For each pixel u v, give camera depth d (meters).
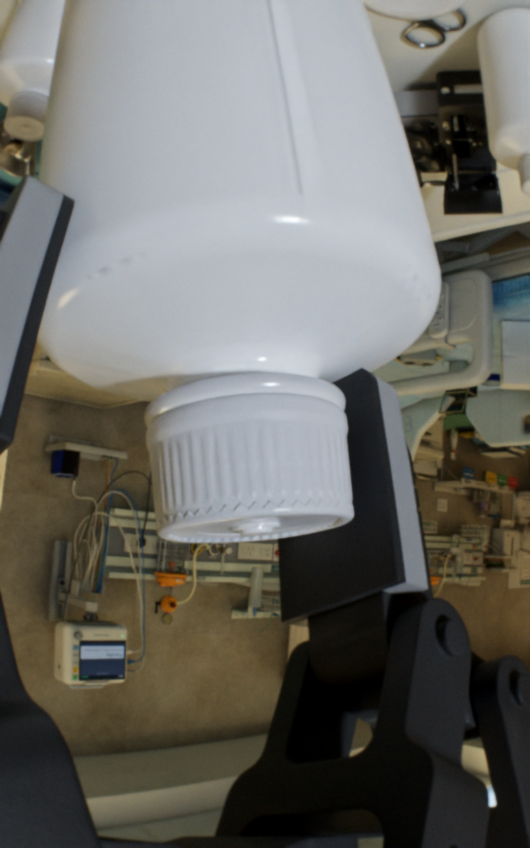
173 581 2.827
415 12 0.229
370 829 0.069
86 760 2.629
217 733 3.154
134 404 3.045
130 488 2.993
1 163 1.101
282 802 0.073
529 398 2.554
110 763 2.638
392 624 0.083
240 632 3.312
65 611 2.693
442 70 0.433
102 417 2.934
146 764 2.689
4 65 0.311
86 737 2.701
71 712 2.674
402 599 0.087
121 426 2.992
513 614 5.083
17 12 0.322
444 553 4.370
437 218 0.670
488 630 4.818
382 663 0.081
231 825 0.076
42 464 2.728
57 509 2.753
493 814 0.084
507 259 1.734
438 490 4.472
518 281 1.680
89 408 2.896
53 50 0.312
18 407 0.056
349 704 0.088
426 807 0.058
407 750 0.065
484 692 0.086
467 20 0.374
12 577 2.588
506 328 1.796
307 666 0.090
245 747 3.084
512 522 5.010
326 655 0.088
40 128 0.332
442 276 1.907
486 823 0.062
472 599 4.690
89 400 2.776
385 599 0.085
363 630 0.085
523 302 1.674
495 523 4.964
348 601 0.088
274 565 3.411
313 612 0.092
